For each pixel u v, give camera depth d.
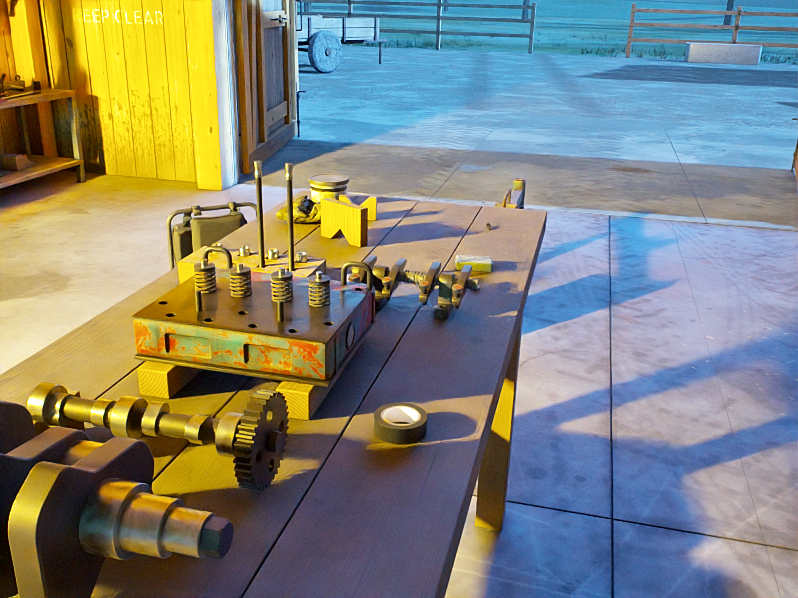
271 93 6.322
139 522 0.540
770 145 7.466
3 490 0.544
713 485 2.157
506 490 1.939
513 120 8.596
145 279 3.582
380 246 1.488
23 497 0.508
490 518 1.943
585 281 3.706
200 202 4.918
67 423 0.782
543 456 2.273
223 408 0.894
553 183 5.671
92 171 5.619
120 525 0.542
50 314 3.170
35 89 5.094
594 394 2.640
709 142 7.542
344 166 6.051
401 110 9.130
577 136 7.681
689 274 3.841
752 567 1.845
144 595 0.614
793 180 5.979
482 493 1.924
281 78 6.658
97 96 5.403
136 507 0.547
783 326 3.245
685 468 2.232
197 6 4.816
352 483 0.762
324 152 6.570
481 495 1.926
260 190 1.180
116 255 3.895
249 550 0.667
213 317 0.910
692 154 6.913
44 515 0.504
